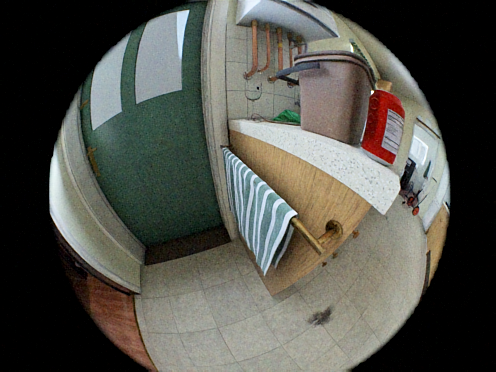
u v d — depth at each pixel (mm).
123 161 443
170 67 298
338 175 129
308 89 162
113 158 389
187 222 928
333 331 311
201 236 1022
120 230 553
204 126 596
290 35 193
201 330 404
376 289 422
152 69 248
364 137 113
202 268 788
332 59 78
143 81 268
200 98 488
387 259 589
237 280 731
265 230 258
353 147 150
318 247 128
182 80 378
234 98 424
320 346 242
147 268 689
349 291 529
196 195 841
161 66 266
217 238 1014
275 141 232
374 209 1205
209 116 441
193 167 713
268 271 524
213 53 247
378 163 100
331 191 147
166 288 602
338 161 123
